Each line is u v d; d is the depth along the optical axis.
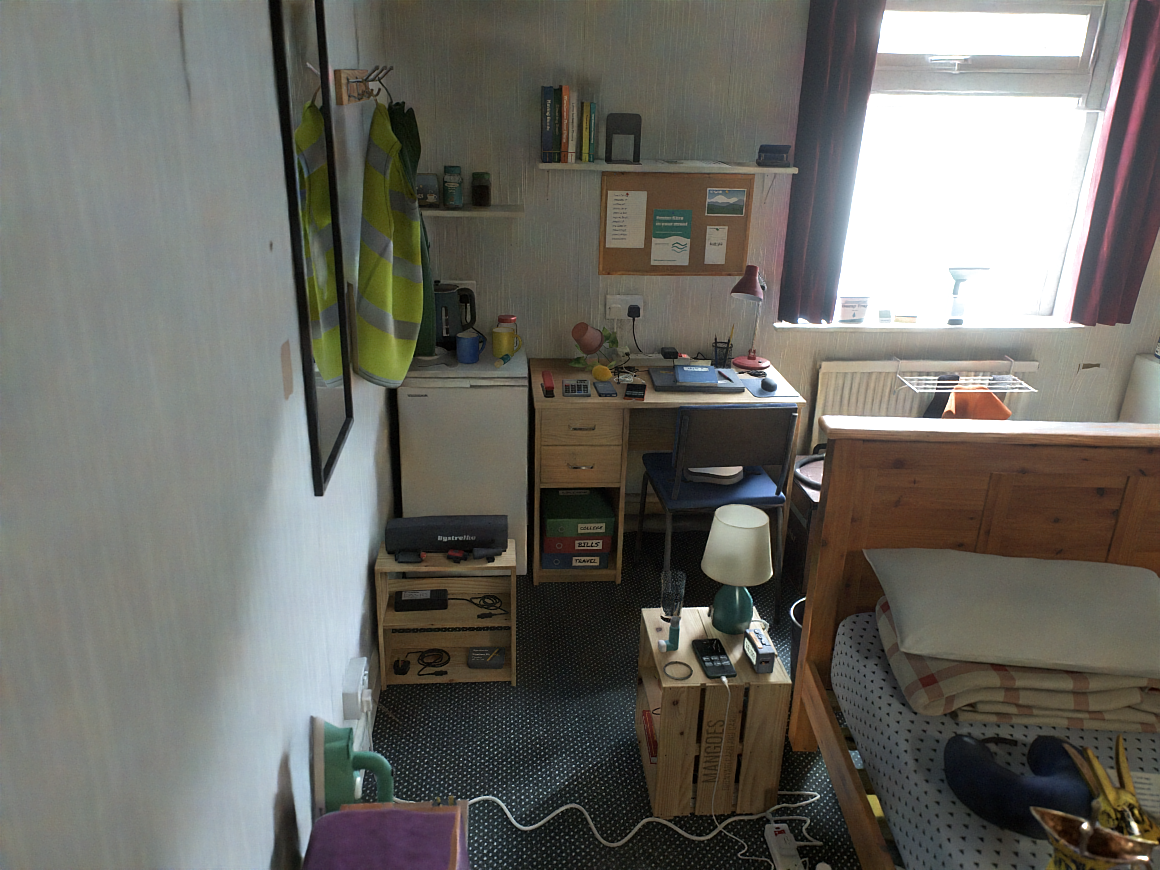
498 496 3.319
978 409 3.660
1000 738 1.931
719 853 2.299
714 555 2.361
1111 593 2.121
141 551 1.008
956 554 2.259
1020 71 3.559
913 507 2.414
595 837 2.334
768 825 2.346
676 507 3.092
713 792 2.364
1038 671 2.038
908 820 1.878
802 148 3.418
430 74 3.264
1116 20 3.522
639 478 3.914
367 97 2.463
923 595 2.090
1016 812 1.709
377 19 3.042
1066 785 1.720
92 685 0.889
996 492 2.388
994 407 3.619
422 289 2.504
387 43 3.217
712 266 3.592
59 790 0.826
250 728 1.444
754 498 3.129
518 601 3.358
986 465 2.360
